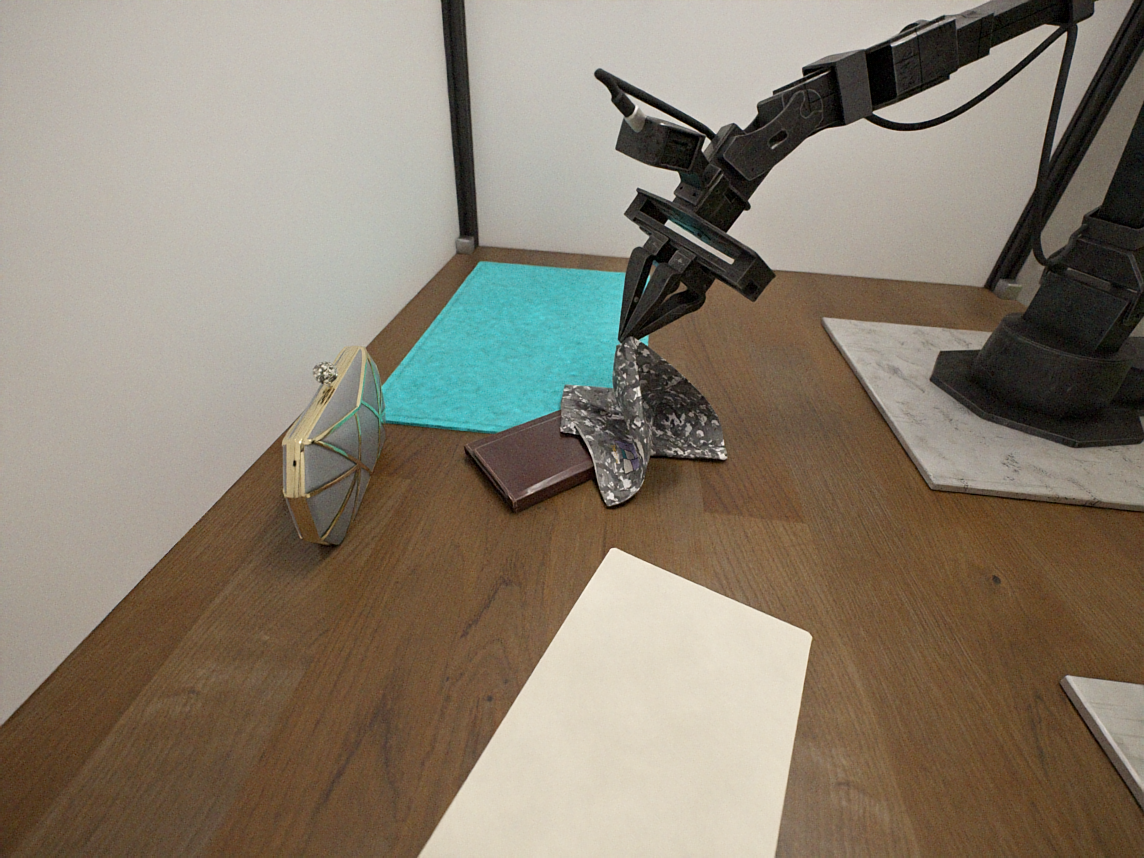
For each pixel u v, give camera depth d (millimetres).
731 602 381
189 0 364
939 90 819
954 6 761
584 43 835
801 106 372
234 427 452
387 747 293
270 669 326
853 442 554
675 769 290
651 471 500
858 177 901
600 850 259
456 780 282
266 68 446
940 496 490
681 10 798
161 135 354
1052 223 1847
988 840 271
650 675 333
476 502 454
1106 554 440
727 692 327
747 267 370
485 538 422
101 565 342
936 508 476
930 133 853
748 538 435
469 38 847
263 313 474
